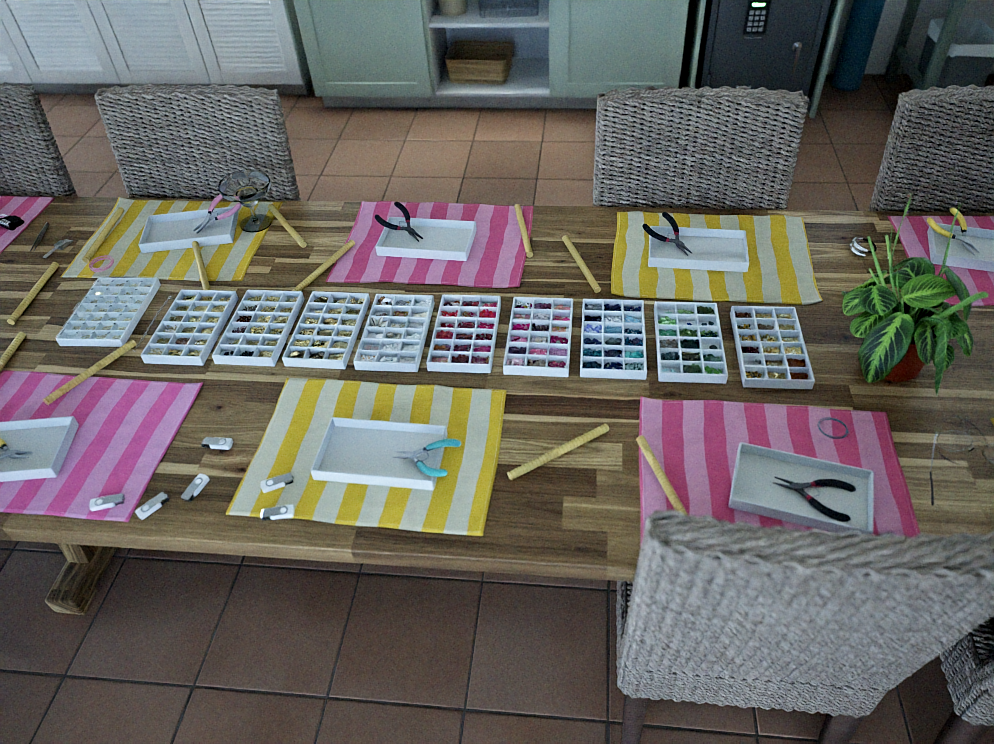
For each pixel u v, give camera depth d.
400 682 1.832
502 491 1.295
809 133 3.564
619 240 1.778
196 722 1.787
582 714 1.761
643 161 1.832
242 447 1.389
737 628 1.091
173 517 1.287
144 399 1.484
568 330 1.566
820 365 1.469
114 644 1.933
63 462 1.382
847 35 3.688
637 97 1.755
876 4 3.542
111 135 1.938
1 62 4.074
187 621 1.968
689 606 1.059
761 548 0.918
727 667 1.292
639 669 1.360
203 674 1.868
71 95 4.203
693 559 0.928
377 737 1.745
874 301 1.376
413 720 1.768
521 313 1.602
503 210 1.888
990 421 1.355
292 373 1.519
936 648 1.113
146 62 3.991
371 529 1.253
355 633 1.924
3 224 1.911
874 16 3.581
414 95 3.816
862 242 1.735
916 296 1.324
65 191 2.073
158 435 1.416
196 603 2.003
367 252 1.791
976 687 1.333
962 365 1.453
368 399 1.457
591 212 1.868
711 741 1.708
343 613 1.964
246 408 1.457
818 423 1.366
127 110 1.902
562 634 1.898
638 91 1.774
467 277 1.706
